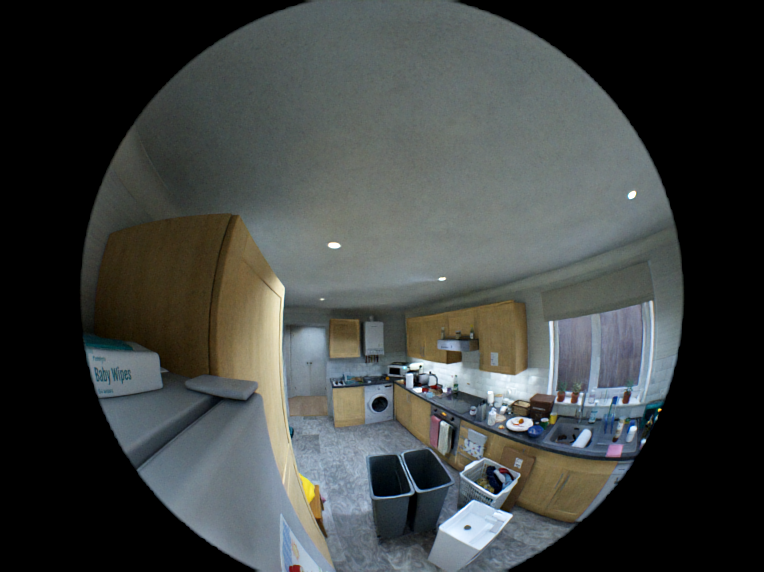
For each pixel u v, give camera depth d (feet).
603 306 2.386
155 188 0.640
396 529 1.775
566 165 0.857
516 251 3.082
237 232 0.801
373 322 12.238
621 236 1.317
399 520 1.882
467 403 6.171
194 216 0.648
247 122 0.689
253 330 1.239
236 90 0.365
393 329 13.688
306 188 1.624
